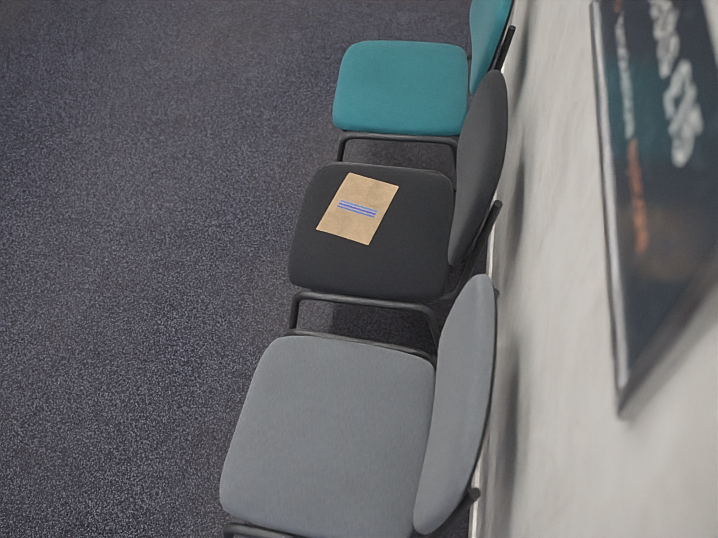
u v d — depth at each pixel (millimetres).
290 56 2913
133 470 1820
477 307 1133
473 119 1560
